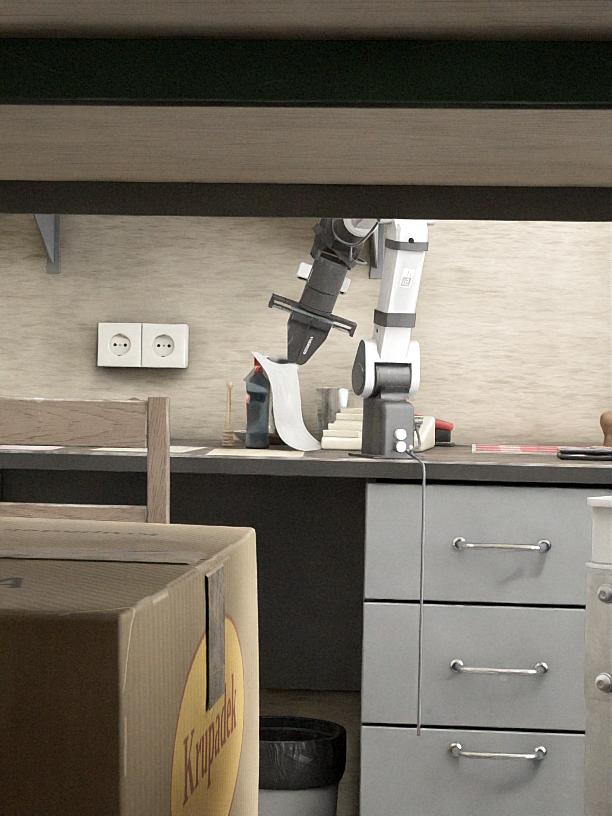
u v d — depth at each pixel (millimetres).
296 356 3251
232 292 3576
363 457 2998
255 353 3218
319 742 3062
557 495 2945
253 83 572
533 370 3528
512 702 2958
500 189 1019
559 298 3521
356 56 570
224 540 919
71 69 577
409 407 2994
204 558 826
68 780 638
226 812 873
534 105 579
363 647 2978
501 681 2959
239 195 1032
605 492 2938
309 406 3567
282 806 3055
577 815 2952
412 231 2936
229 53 573
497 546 2909
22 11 535
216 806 839
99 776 637
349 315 3557
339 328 3245
